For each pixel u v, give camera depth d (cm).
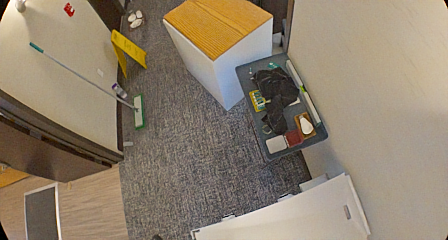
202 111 206.9
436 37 26.9
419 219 42.1
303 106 110.9
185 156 191.2
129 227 171.1
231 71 156.9
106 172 197.2
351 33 59.8
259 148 173.8
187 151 192.8
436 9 23.8
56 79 123.7
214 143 191.8
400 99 46.1
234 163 181.7
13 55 79.3
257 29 140.2
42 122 101.7
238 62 154.7
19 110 82.8
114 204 182.1
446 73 27.1
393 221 57.1
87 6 183.6
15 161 118.1
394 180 55.4
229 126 196.1
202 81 204.4
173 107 214.2
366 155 72.1
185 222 167.2
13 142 96.8
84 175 194.6
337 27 66.6
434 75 31.0
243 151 184.6
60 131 118.0
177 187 180.7
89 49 180.3
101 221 176.4
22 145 104.6
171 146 197.3
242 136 190.3
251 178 174.2
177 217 169.9
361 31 54.1
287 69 121.8
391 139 54.3
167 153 195.1
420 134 40.2
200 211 169.4
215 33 140.6
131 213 176.4
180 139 198.7
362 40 55.4
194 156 189.8
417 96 38.8
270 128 109.1
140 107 219.3
